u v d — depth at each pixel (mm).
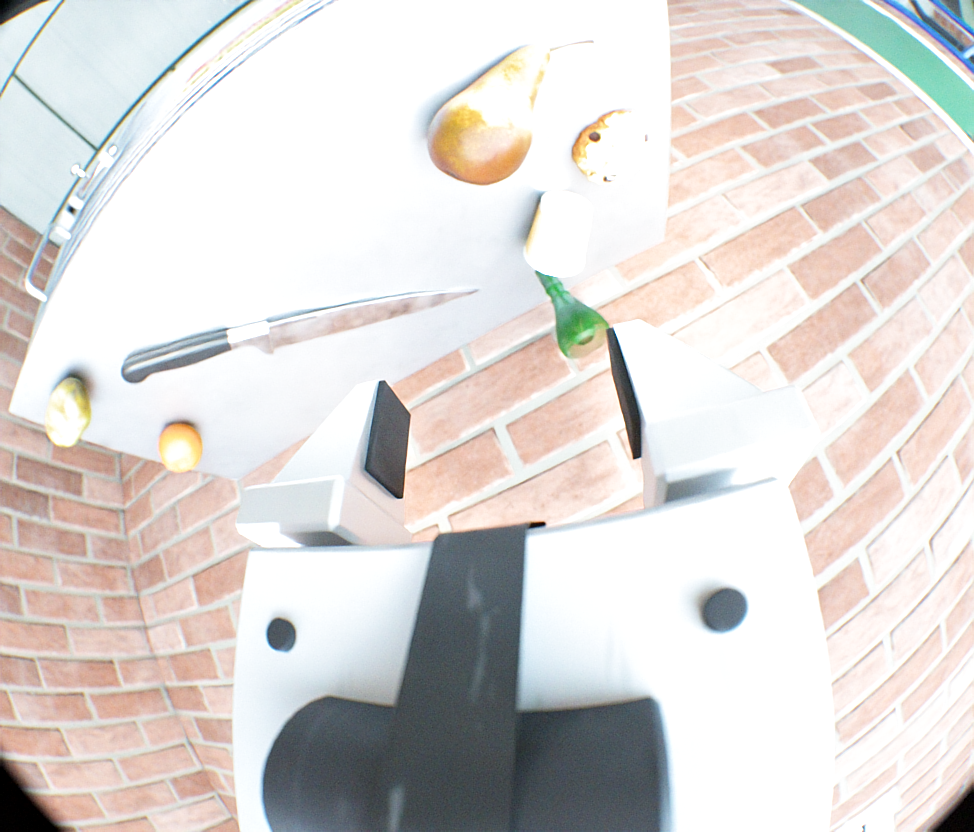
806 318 439
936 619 240
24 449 442
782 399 59
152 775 302
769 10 658
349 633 52
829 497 370
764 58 594
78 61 305
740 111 564
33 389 222
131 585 613
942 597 247
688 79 615
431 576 52
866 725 228
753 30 639
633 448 84
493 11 191
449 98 246
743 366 448
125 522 691
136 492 699
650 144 353
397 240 351
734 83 588
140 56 437
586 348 463
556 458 484
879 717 224
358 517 79
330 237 313
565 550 52
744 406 61
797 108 533
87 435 324
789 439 55
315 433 95
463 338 540
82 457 627
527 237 418
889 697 230
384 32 181
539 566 52
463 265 418
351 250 336
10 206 414
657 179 405
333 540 76
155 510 659
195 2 413
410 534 99
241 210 247
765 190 503
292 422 532
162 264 241
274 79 176
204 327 320
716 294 482
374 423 95
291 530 73
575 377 506
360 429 91
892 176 435
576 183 372
